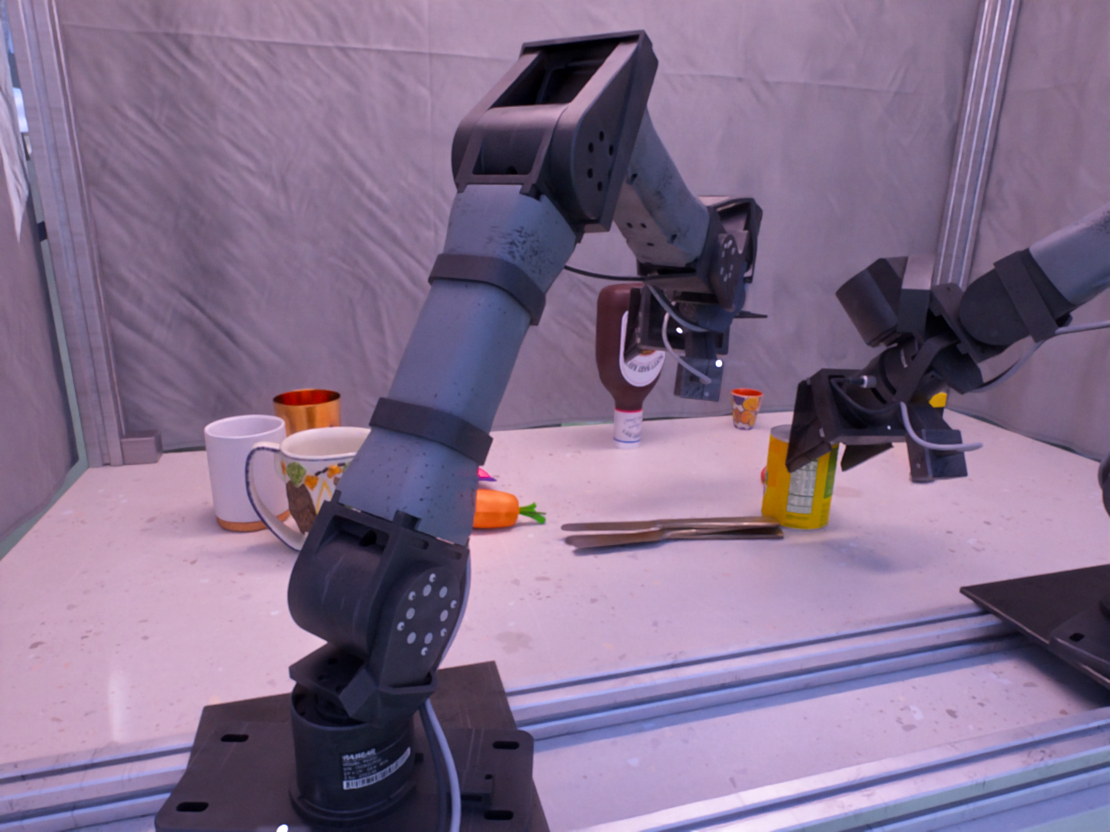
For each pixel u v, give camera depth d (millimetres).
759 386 1235
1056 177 1076
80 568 673
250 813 355
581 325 1106
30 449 774
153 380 958
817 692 525
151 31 851
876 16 1102
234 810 357
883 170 1184
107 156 871
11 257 763
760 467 975
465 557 382
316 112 925
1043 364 1104
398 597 330
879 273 619
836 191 1161
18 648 553
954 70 1160
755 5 1039
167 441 986
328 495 672
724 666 503
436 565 350
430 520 347
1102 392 1024
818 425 718
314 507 676
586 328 1108
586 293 1091
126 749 416
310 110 923
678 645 577
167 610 608
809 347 1229
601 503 846
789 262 1174
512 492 872
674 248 566
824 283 1203
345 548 350
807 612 628
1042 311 539
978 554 742
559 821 410
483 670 483
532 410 1121
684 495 875
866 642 535
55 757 408
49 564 679
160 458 956
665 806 422
